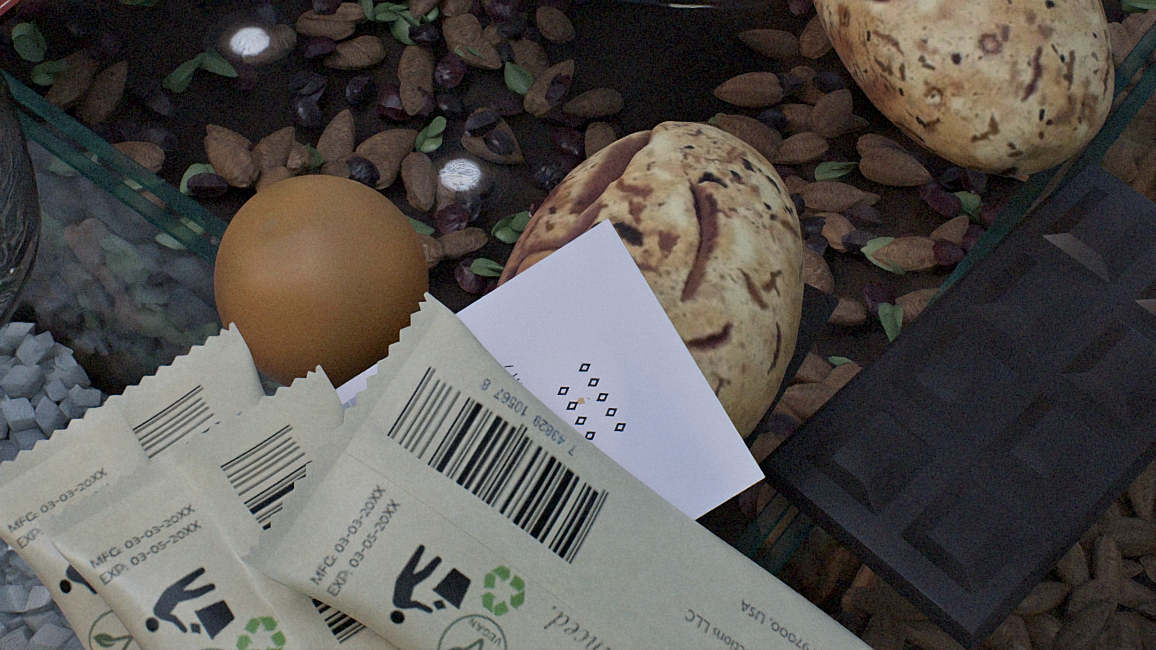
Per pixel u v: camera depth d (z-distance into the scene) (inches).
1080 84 18.46
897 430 17.56
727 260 16.19
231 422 14.89
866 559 17.01
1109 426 17.81
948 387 17.86
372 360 16.96
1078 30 18.61
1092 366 18.05
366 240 16.80
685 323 15.74
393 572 13.73
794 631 14.84
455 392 14.33
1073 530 17.17
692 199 16.52
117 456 15.08
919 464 17.48
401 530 13.85
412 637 13.74
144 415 15.29
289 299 16.55
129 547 14.14
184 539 14.20
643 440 15.33
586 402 15.44
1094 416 17.88
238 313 16.84
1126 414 17.83
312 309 16.56
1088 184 19.59
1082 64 18.51
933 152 19.12
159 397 15.39
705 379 15.30
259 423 14.92
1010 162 18.60
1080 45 18.56
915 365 18.10
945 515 17.04
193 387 15.41
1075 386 18.08
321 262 16.57
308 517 13.82
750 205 16.71
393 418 14.19
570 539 14.25
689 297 15.88
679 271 15.98
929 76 18.59
